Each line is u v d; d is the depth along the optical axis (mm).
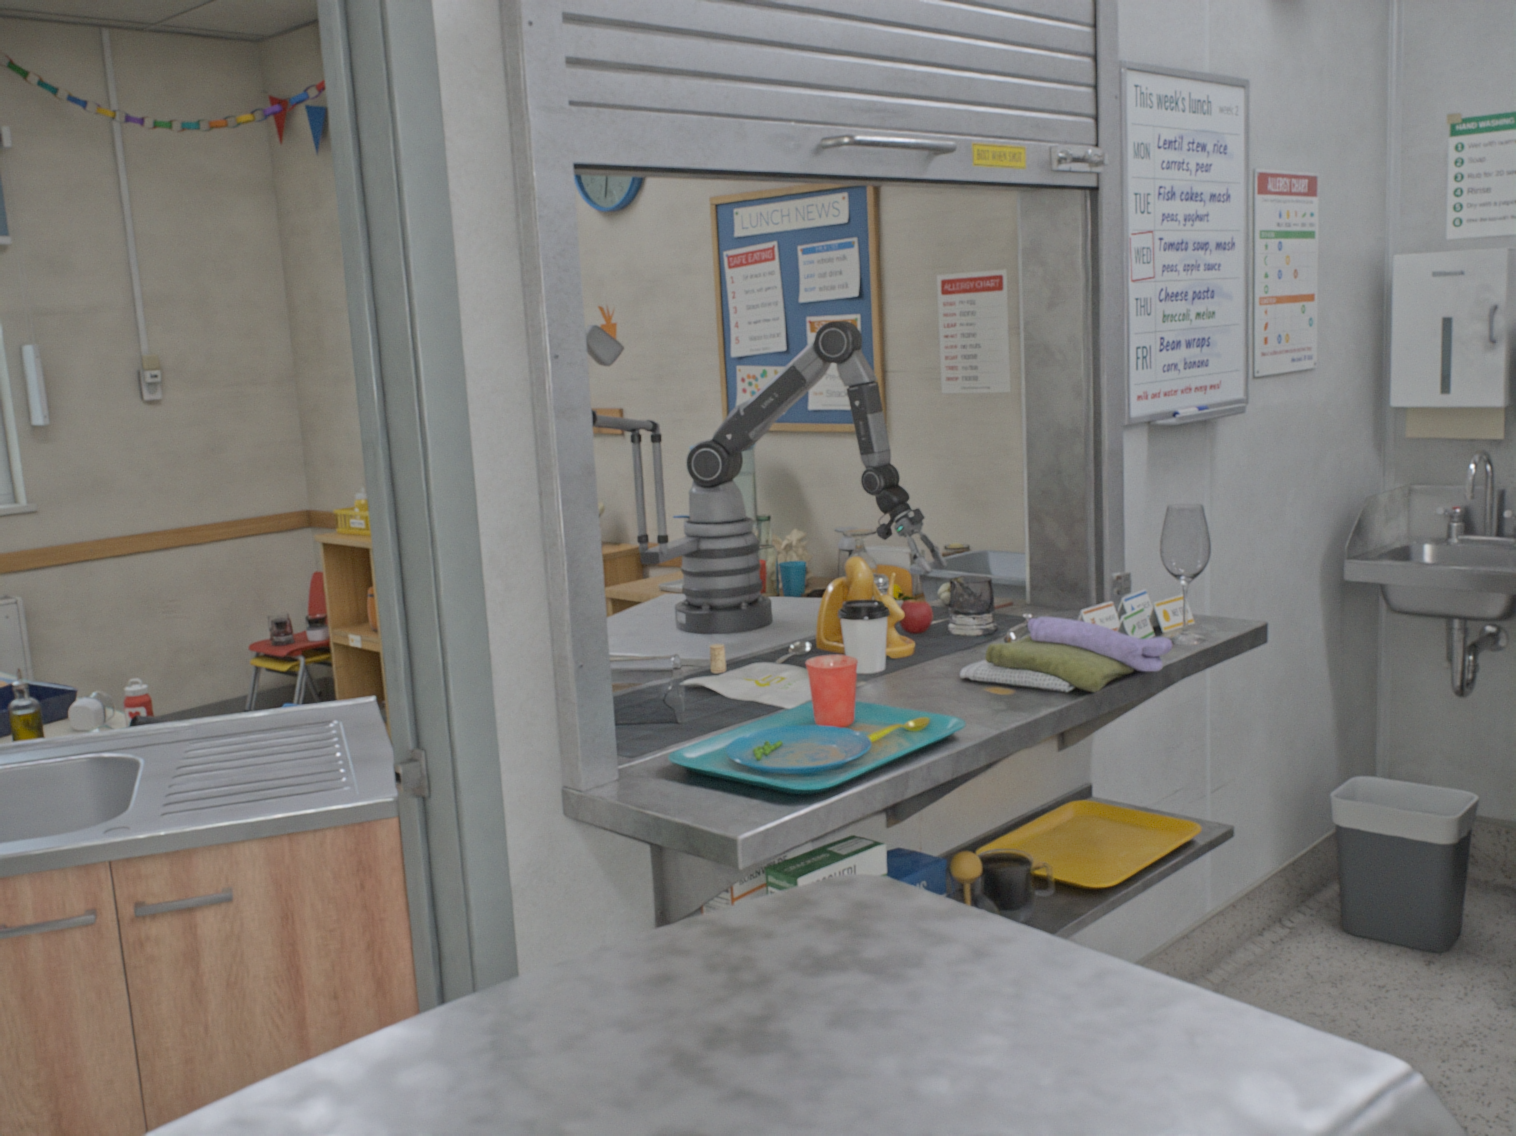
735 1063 1043
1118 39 2608
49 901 1993
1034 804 2693
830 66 2096
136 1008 2051
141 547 5613
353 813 2080
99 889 2012
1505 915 3506
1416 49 3530
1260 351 3180
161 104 5548
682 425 4483
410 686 1787
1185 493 3005
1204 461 3052
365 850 2121
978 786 2560
